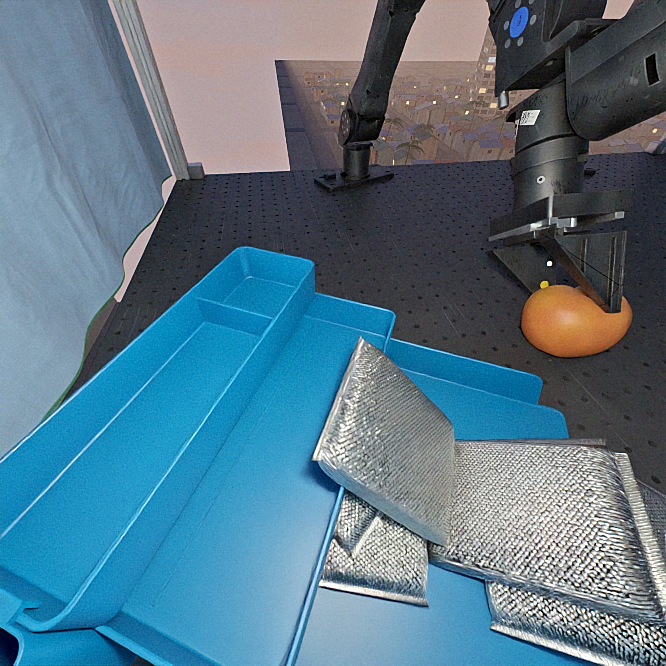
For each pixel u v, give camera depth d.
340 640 0.175
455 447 0.230
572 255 0.268
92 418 0.174
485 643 0.175
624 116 0.225
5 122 0.263
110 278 0.386
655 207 0.613
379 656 0.171
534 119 0.274
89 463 0.168
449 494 0.192
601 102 0.226
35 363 0.261
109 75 0.445
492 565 0.171
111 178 0.440
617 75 0.213
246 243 0.492
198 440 0.151
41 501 0.155
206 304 0.231
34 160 0.288
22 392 0.251
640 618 0.137
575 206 0.253
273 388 0.244
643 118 0.225
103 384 0.175
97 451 0.173
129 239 0.474
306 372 0.256
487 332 0.359
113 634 0.124
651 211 0.600
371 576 0.181
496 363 0.326
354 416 0.159
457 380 0.296
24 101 0.291
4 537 0.144
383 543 0.191
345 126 0.597
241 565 0.165
